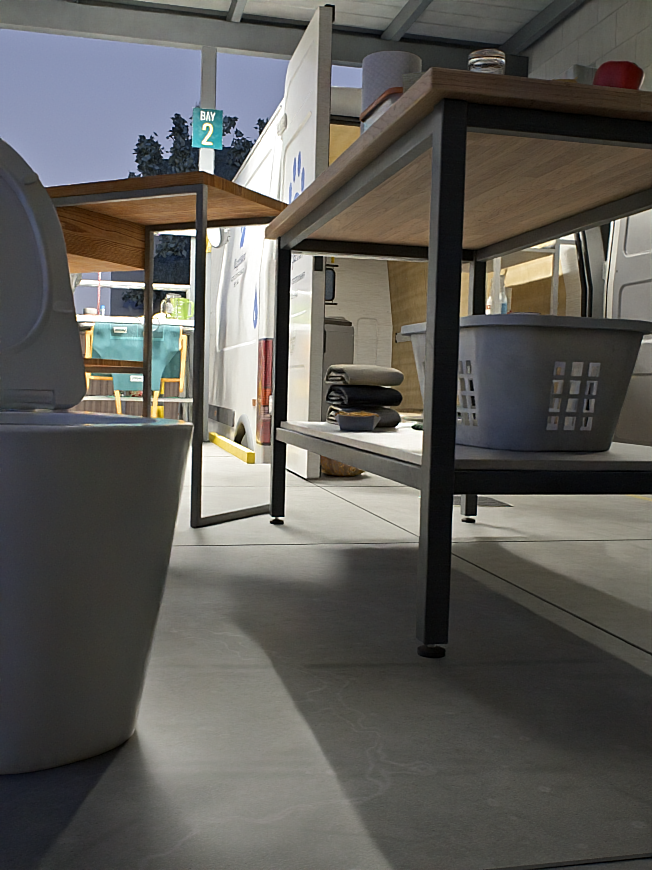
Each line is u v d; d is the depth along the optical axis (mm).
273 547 2250
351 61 6247
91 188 2647
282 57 6196
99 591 903
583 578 1977
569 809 879
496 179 1809
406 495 3421
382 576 1940
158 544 950
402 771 955
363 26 6392
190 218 3002
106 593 910
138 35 5918
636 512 3111
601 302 5127
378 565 2059
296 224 2356
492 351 1571
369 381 2366
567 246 5353
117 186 2603
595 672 1313
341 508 3005
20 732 909
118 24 5886
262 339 4719
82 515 867
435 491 1345
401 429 2304
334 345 7491
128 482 888
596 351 1580
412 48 6338
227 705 1137
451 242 1326
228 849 785
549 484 1393
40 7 5773
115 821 830
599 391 1601
